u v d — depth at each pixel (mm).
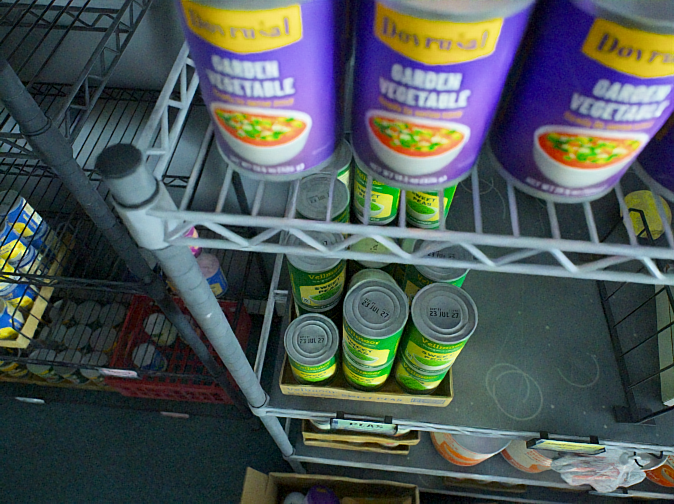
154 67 934
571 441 661
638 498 1315
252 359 1820
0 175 1293
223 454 1634
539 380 710
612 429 672
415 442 984
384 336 502
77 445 1648
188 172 1205
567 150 244
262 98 230
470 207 889
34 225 1169
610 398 696
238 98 233
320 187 619
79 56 928
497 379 711
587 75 209
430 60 204
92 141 1138
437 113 228
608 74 204
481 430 672
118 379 1474
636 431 671
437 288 538
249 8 191
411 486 1235
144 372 1139
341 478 1245
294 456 1105
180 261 331
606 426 674
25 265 1158
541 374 715
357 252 291
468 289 794
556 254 268
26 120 430
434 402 671
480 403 691
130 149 257
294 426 1685
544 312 771
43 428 1679
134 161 252
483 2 194
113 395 1743
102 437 1663
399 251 283
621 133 228
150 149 313
